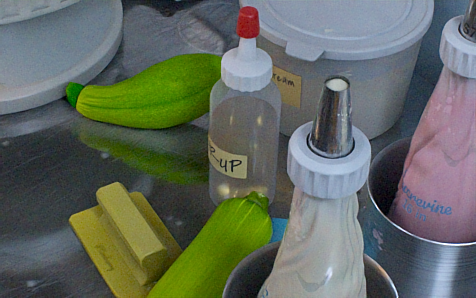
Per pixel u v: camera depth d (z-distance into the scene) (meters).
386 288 0.604
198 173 0.860
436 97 0.608
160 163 0.868
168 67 0.863
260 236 0.761
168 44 0.992
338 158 0.496
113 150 0.878
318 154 0.497
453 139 0.610
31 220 0.814
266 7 0.849
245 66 0.741
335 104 0.478
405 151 0.702
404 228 0.658
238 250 0.742
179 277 0.712
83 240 0.793
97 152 0.875
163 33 1.005
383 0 0.863
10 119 0.904
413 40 0.827
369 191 0.657
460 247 0.629
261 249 0.619
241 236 0.748
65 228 0.809
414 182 0.640
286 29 0.827
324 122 0.485
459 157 0.617
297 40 0.813
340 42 0.816
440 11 0.943
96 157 0.871
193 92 0.856
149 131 0.897
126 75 0.954
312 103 0.855
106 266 0.775
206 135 0.895
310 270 0.536
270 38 0.825
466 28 0.570
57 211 0.822
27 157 0.868
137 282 0.764
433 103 0.611
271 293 0.571
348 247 0.533
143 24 1.015
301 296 0.549
